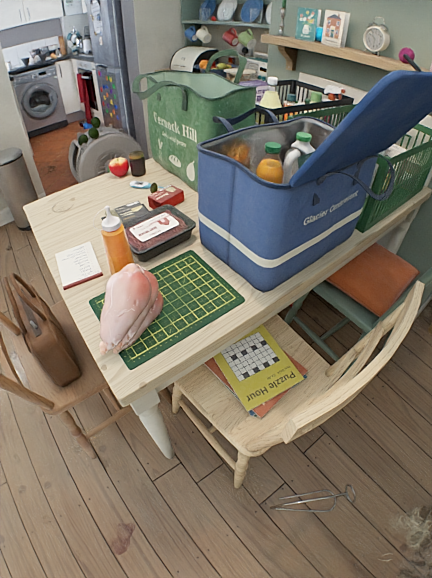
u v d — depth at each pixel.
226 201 0.666
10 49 3.113
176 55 2.128
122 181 1.099
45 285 1.759
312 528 0.939
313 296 1.715
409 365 1.398
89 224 0.918
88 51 3.252
